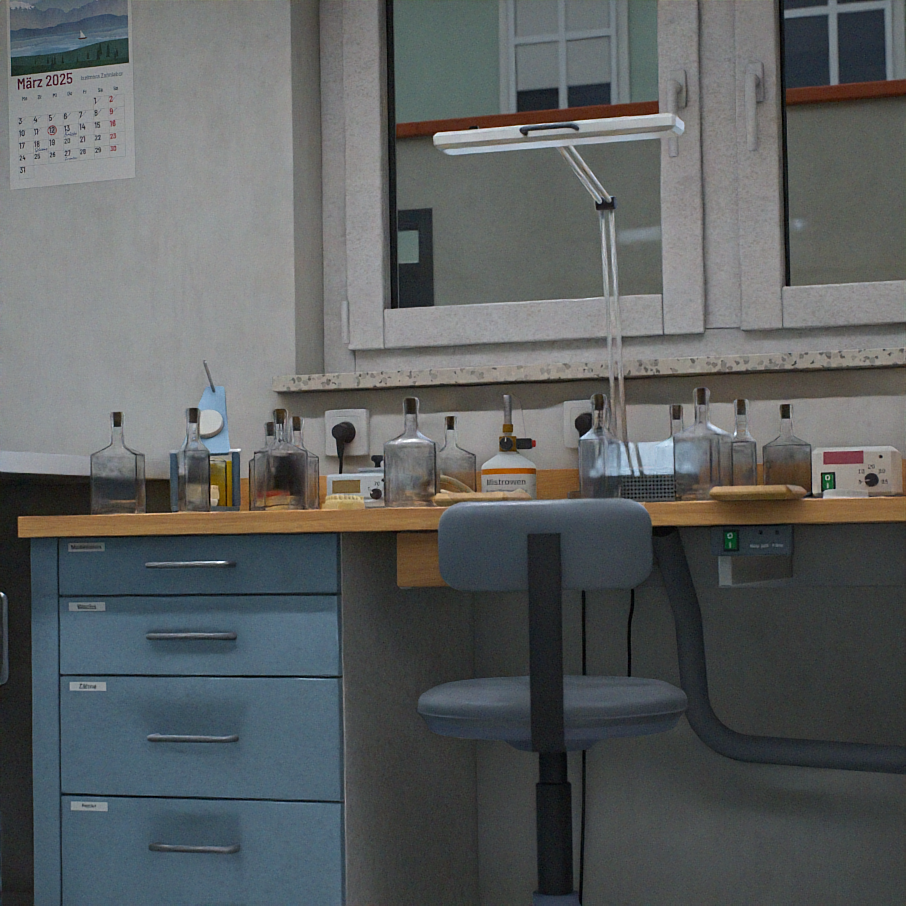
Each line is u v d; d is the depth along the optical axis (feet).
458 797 11.438
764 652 11.247
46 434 12.741
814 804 11.133
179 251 12.482
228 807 10.042
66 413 12.700
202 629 10.117
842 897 11.069
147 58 12.593
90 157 12.697
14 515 12.709
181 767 10.131
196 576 10.136
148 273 12.545
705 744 11.337
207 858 10.070
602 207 11.189
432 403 11.920
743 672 11.281
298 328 12.262
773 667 11.228
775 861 11.192
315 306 12.514
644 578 8.568
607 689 8.749
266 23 12.339
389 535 10.558
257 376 12.287
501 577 8.548
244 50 12.381
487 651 11.764
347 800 9.928
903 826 10.976
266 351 12.273
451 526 8.604
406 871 10.646
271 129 12.307
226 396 12.349
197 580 10.134
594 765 11.538
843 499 9.013
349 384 11.951
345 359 12.567
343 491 11.222
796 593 11.200
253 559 10.039
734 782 11.278
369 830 10.183
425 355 12.398
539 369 11.578
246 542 10.054
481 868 11.736
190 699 10.126
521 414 11.742
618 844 11.479
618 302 11.246
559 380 11.626
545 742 8.506
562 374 11.533
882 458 10.174
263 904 9.965
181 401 12.446
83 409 12.662
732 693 11.297
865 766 10.424
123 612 10.261
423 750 10.936
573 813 11.569
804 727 11.163
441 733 8.937
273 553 10.005
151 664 10.202
